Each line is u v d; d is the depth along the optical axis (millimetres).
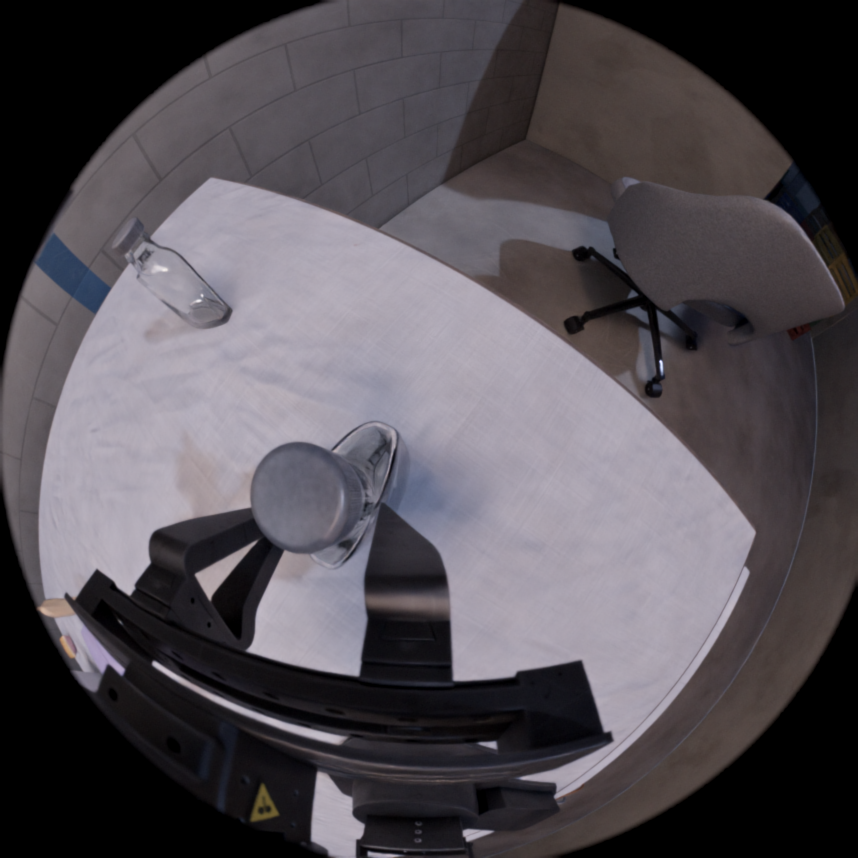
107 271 323
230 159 425
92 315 342
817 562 651
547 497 254
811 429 1127
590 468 260
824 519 748
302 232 301
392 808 112
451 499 252
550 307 1134
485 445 261
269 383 265
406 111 702
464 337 278
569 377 275
